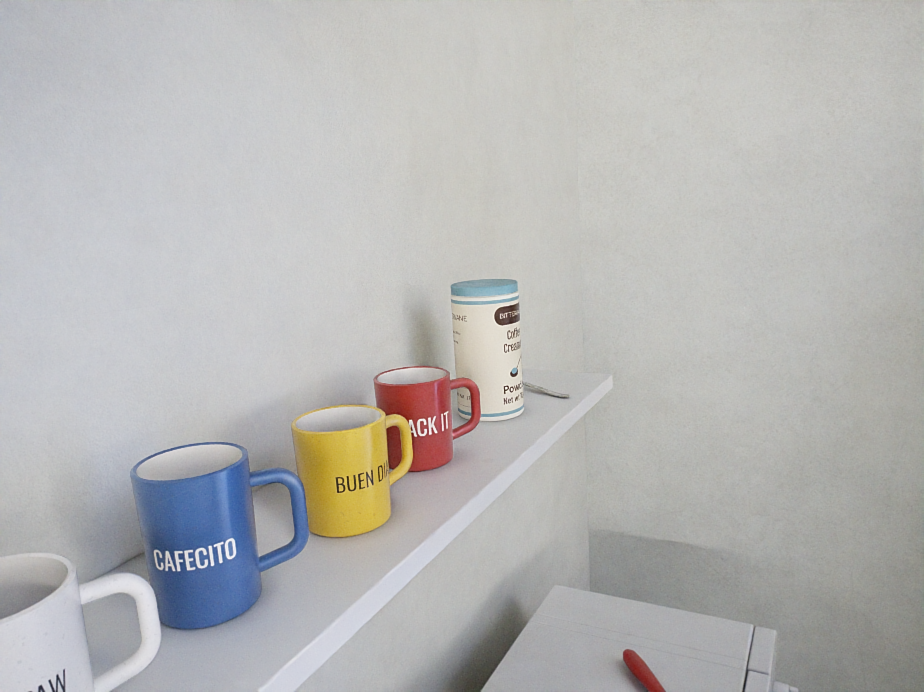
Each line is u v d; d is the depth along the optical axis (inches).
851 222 54.32
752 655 40.57
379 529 24.50
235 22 26.83
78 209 21.53
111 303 22.62
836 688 61.88
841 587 60.00
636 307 63.10
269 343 29.07
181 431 25.26
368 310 35.21
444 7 40.86
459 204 43.35
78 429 21.78
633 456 66.02
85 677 15.11
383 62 35.61
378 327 36.04
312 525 24.29
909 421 55.24
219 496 18.87
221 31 26.24
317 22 31.02
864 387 56.18
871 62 51.72
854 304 55.33
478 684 48.24
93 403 22.19
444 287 42.04
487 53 46.04
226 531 19.13
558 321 59.86
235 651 18.22
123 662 16.16
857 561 59.01
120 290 22.89
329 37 31.78
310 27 30.62
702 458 63.14
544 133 55.48
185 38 24.81
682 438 63.59
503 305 34.38
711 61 56.44
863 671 60.57
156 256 24.07
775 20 53.91
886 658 59.51
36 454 20.65
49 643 14.07
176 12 24.44
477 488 27.43
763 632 42.56
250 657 17.93
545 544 58.97
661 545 66.53
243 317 27.73
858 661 60.59
